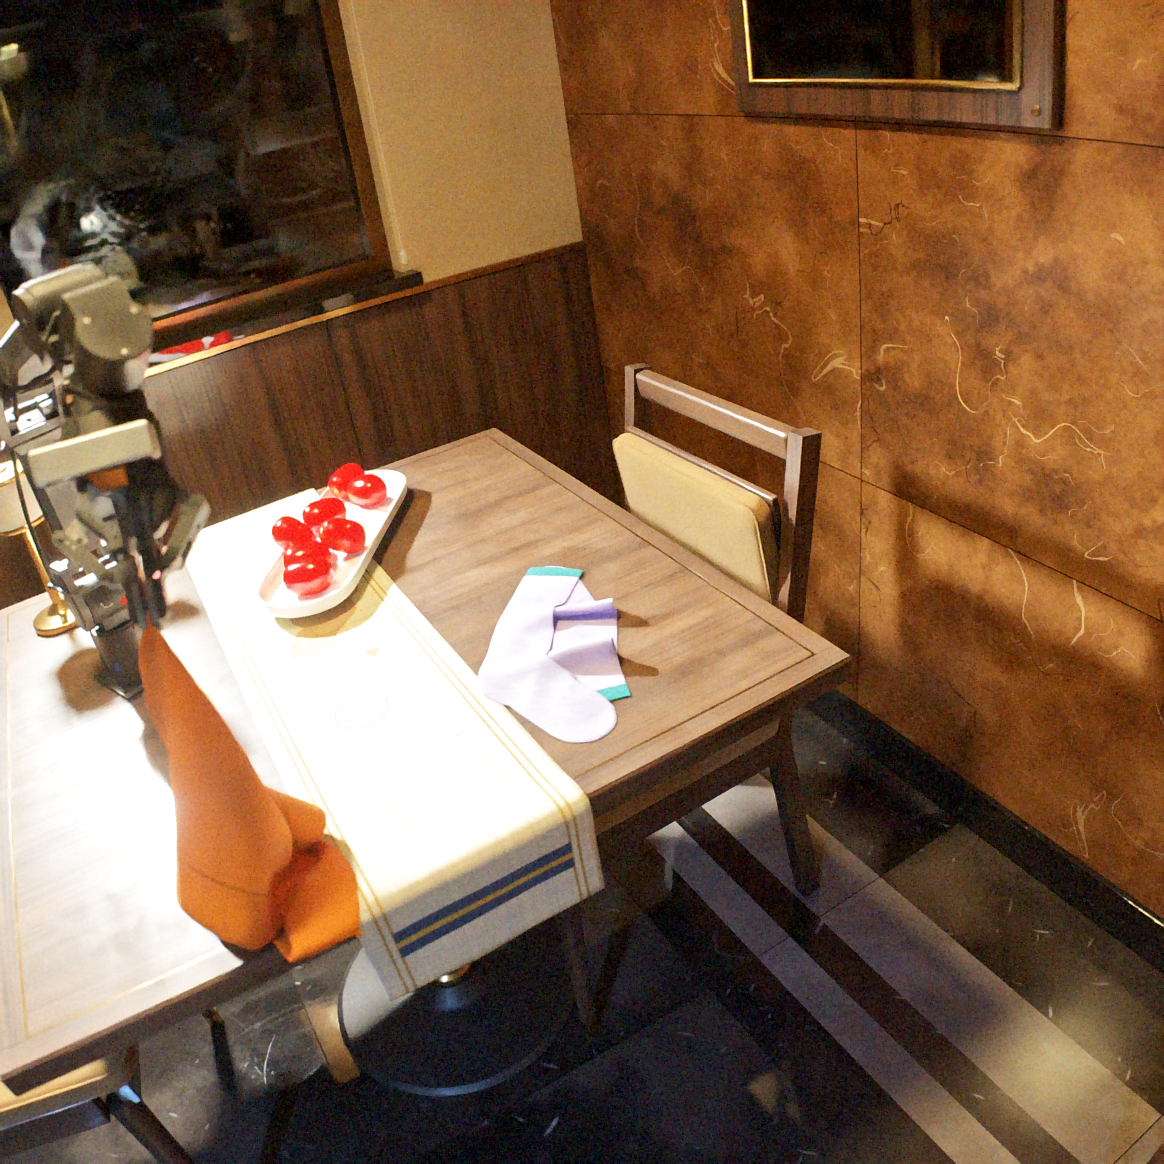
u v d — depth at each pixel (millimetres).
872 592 1742
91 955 781
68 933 805
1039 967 1438
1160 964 1377
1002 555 1422
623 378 2270
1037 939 1483
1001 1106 1254
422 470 1580
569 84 1974
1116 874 1425
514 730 978
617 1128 1322
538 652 1086
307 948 763
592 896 1711
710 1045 1421
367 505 1453
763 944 1569
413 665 1101
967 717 1628
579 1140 1313
